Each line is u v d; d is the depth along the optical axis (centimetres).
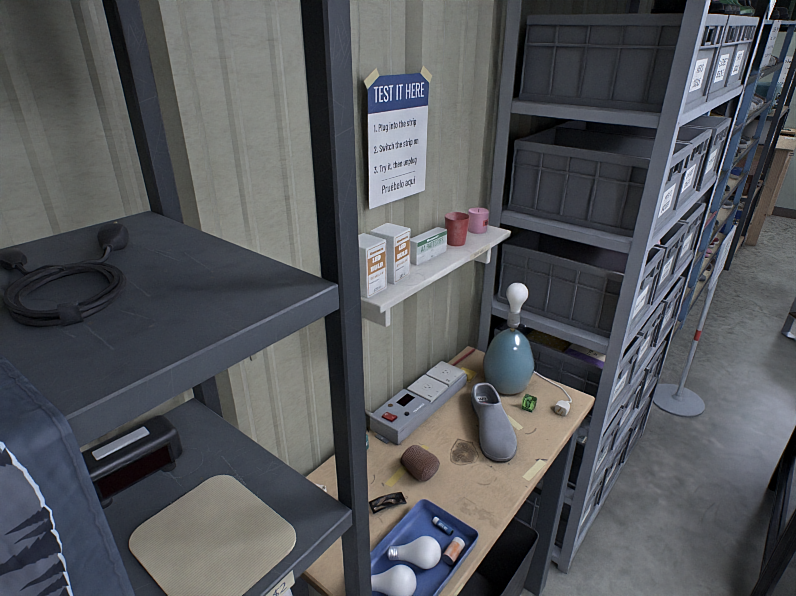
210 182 86.3
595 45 127.4
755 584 176.2
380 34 108.9
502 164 149.5
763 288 407.3
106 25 69.1
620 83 127.9
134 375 39.6
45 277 52.6
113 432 87.6
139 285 53.1
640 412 237.7
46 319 46.0
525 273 163.7
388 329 144.2
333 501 70.7
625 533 211.1
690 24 110.0
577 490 176.8
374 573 101.6
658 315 198.5
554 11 165.8
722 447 254.1
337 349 58.2
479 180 154.6
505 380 146.7
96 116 71.4
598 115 128.6
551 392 152.1
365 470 68.8
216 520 67.5
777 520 191.9
